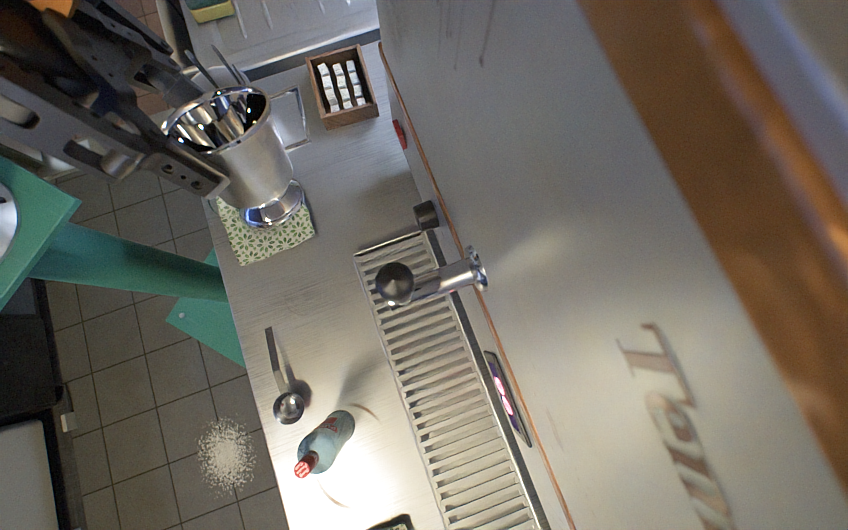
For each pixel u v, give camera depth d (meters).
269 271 0.517
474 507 0.453
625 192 0.088
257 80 0.577
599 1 0.071
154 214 1.485
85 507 1.279
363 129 0.558
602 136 0.089
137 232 1.471
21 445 1.200
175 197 1.498
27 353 1.272
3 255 0.491
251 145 0.224
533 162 0.129
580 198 0.108
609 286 0.110
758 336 0.063
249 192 0.247
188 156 0.202
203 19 0.589
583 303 0.130
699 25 0.055
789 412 0.066
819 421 0.058
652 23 0.062
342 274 0.515
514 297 0.214
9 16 0.155
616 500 0.169
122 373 1.366
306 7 0.607
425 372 0.485
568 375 0.172
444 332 0.495
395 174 0.543
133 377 1.362
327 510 0.457
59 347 1.387
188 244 1.459
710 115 0.057
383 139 0.554
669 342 0.092
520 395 0.295
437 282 0.273
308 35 0.589
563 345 0.164
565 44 0.090
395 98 0.387
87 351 1.384
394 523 0.453
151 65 0.239
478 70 0.147
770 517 0.080
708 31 0.054
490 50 0.131
